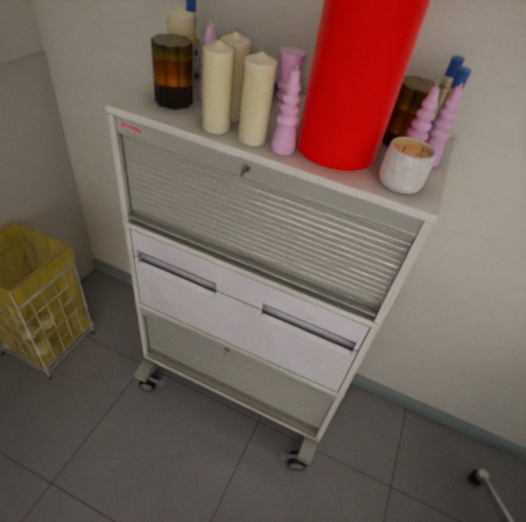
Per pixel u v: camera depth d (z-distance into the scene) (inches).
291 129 36.24
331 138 34.99
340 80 31.80
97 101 63.43
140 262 55.48
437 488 67.79
